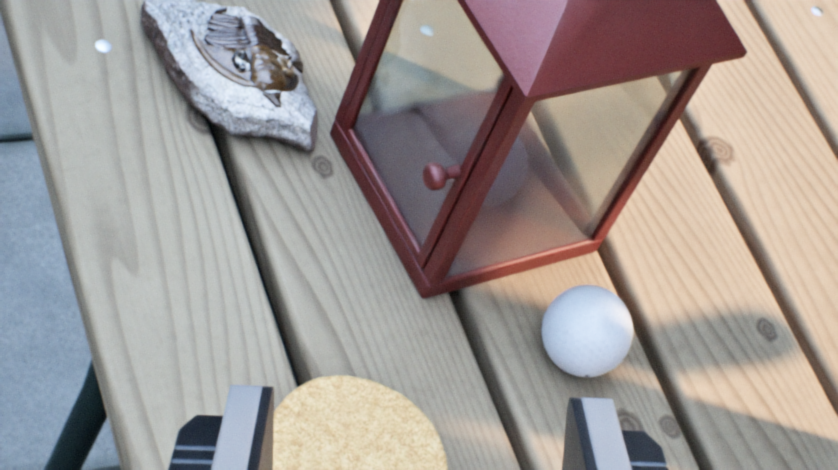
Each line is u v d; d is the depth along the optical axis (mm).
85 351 1556
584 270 804
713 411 775
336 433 671
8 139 1686
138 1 822
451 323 758
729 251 843
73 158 749
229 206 760
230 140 787
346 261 761
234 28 800
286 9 851
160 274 725
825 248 867
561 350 738
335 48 845
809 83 948
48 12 799
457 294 780
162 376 693
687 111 903
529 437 733
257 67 784
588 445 238
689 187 863
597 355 734
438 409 726
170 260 731
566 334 735
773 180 887
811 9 992
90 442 1109
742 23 962
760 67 943
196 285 727
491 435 727
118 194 744
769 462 766
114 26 807
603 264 827
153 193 751
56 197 738
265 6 848
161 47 791
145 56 801
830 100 944
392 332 745
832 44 977
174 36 786
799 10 988
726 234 850
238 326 721
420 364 738
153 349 700
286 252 754
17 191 1645
